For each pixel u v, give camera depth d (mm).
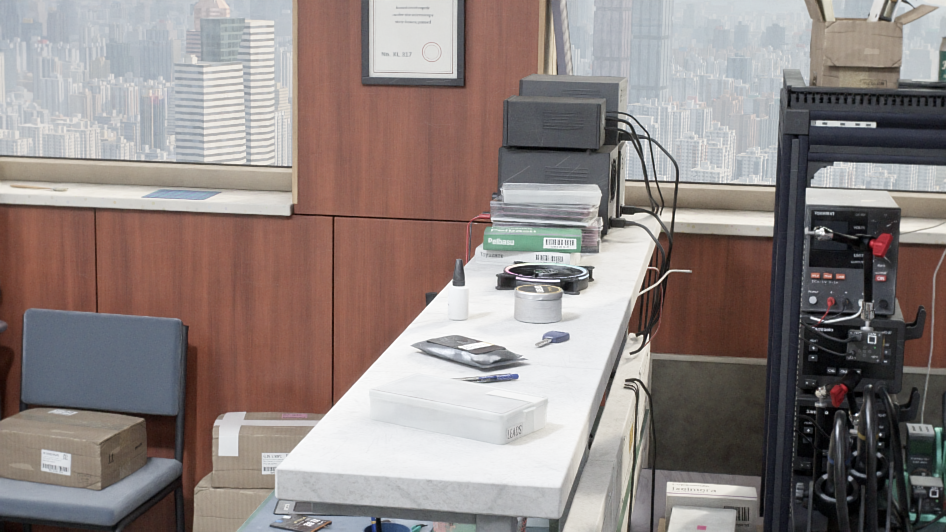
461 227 4106
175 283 4245
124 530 4380
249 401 4266
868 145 2686
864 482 2757
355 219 4145
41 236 4282
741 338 4043
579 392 2150
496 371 2250
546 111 3269
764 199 4173
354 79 4086
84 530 4399
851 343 2829
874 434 2605
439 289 4141
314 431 1955
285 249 4185
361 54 4057
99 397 4174
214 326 4248
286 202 4180
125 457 3998
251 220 4186
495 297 2729
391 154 4103
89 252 4268
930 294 3956
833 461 2593
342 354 4208
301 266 4186
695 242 4022
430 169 4094
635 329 4080
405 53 4048
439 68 4041
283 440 3938
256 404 4265
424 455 1871
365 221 4142
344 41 4075
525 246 2988
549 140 3278
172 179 4405
